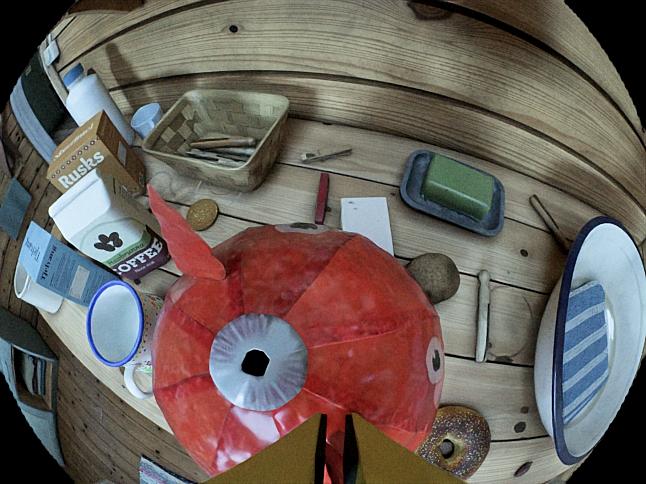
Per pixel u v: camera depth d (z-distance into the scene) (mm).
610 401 144
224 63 359
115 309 257
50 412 684
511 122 306
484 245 325
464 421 220
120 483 654
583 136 242
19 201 795
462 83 285
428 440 219
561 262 302
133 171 369
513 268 308
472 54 241
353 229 312
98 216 219
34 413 496
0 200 633
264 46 320
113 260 277
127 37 303
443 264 267
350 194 368
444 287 262
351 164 389
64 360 942
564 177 328
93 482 581
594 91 166
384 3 222
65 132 1892
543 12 126
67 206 202
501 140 337
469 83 281
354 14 248
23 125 660
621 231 200
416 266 278
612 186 266
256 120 390
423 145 398
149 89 434
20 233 883
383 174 379
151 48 334
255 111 377
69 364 935
